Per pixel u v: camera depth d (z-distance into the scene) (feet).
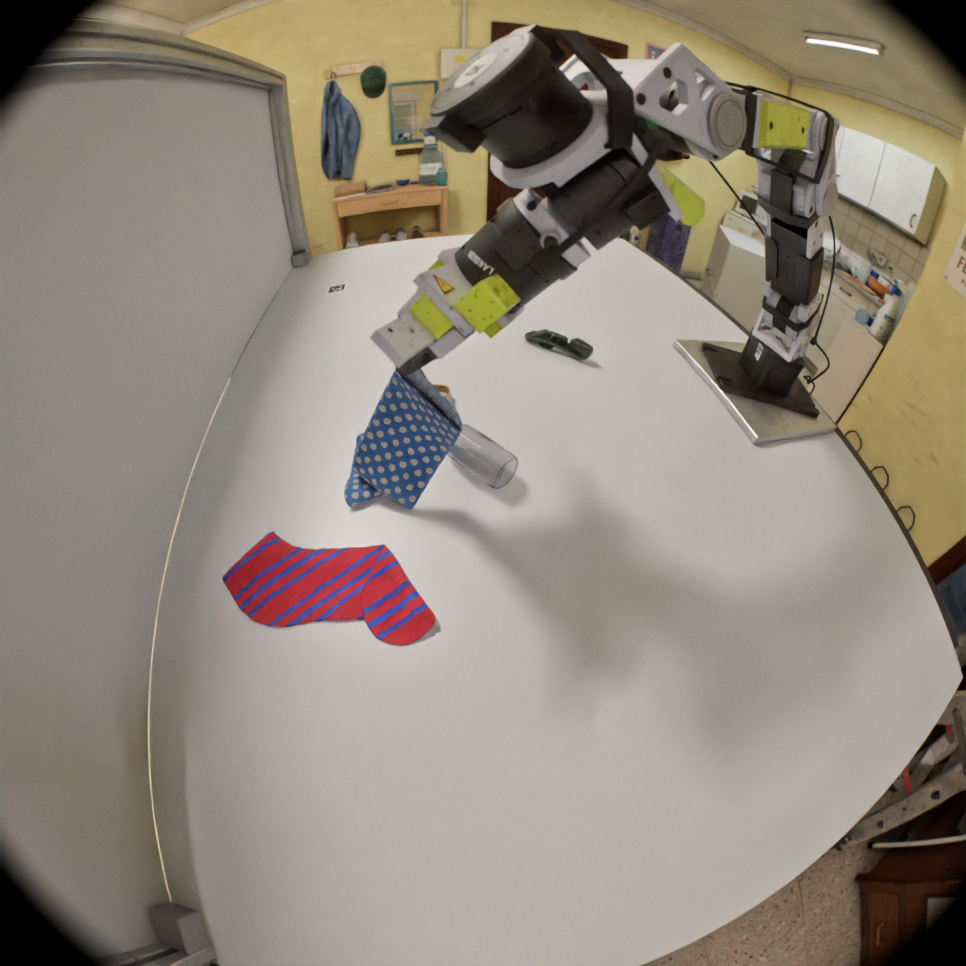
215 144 1.115
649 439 1.455
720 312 2.355
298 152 5.655
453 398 1.568
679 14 3.270
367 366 1.715
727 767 0.710
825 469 1.402
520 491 1.282
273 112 1.655
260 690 0.830
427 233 8.086
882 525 1.193
